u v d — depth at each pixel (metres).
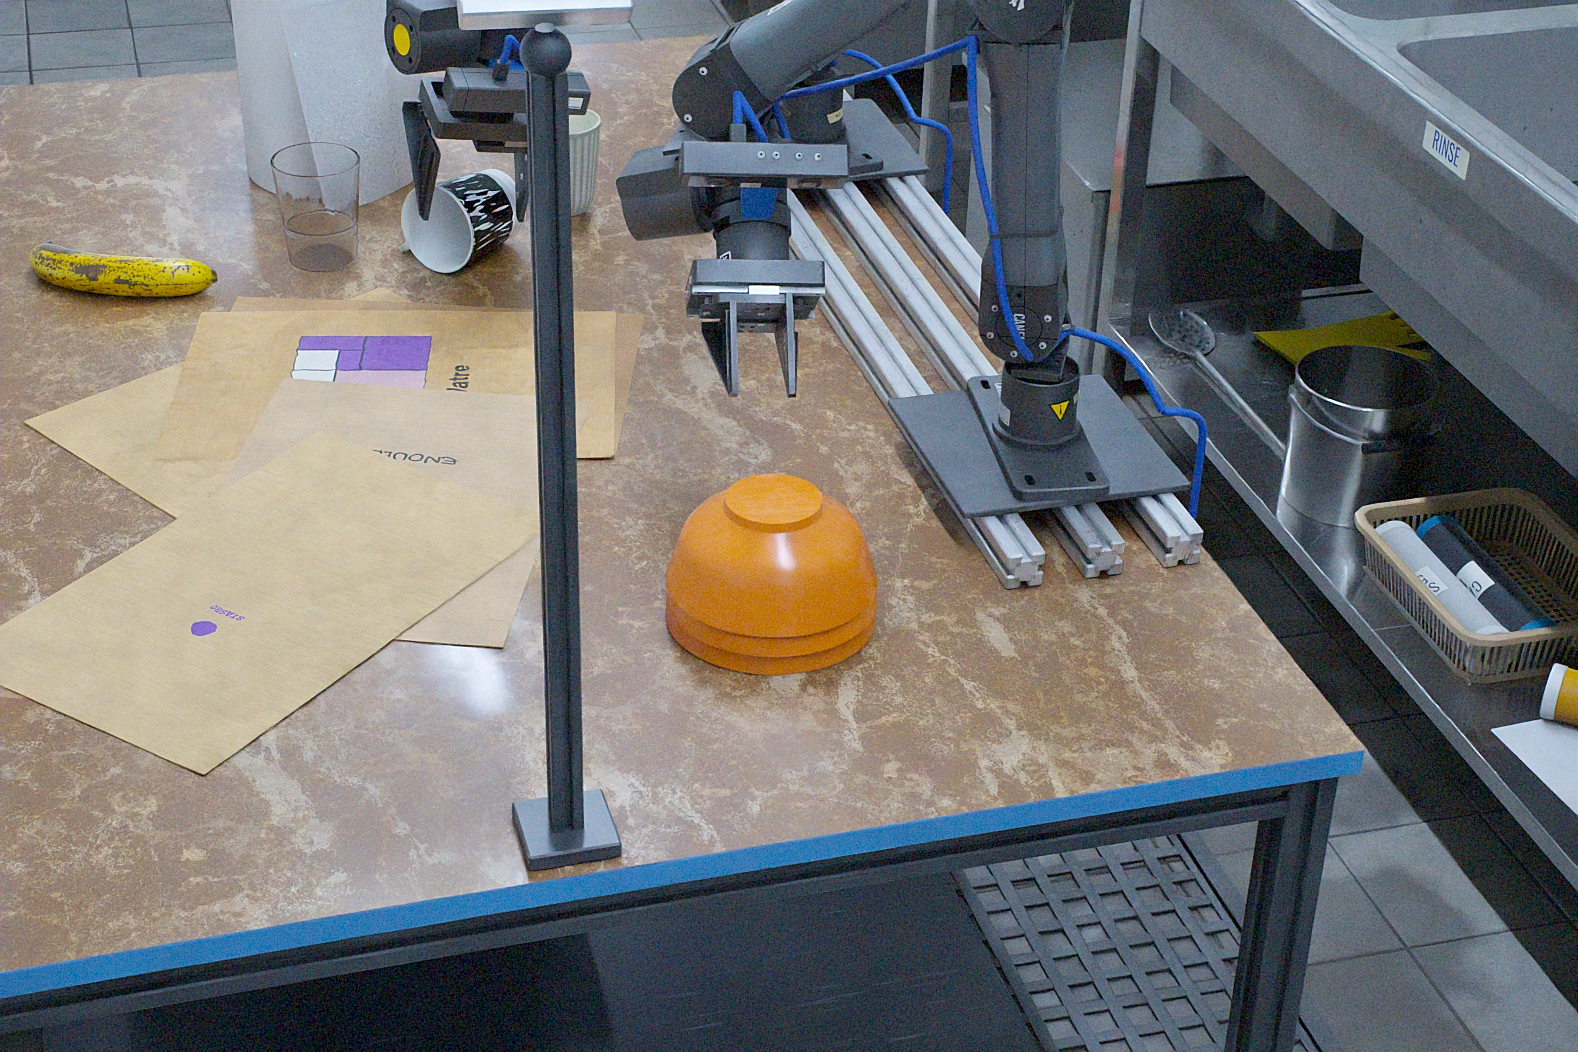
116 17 5.187
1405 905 2.866
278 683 1.754
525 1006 2.354
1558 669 2.760
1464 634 2.793
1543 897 2.885
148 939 1.527
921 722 1.732
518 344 2.195
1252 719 1.744
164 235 2.373
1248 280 3.829
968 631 1.830
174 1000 1.560
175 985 1.557
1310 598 3.410
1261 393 3.422
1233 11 3.094
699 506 1.818
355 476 1.994
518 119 2.281
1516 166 2.490
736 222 1.906
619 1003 2.360
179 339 2.194
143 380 2.125
